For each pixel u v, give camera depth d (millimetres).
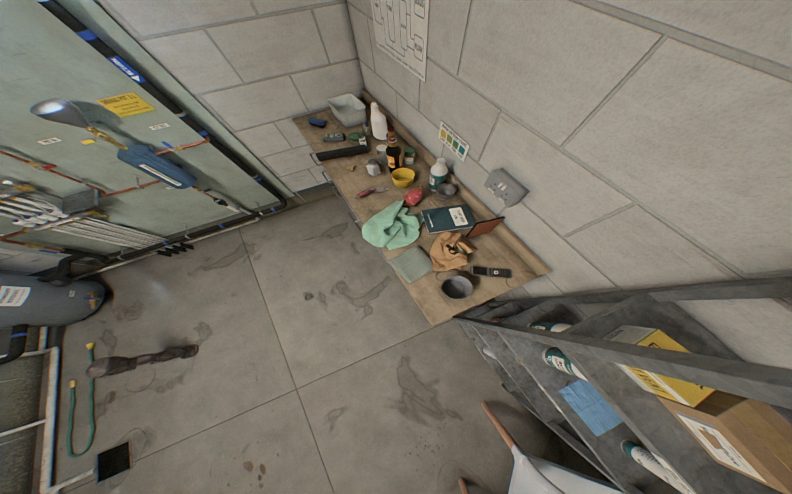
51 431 1301
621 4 308
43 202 1160
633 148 387
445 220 918
